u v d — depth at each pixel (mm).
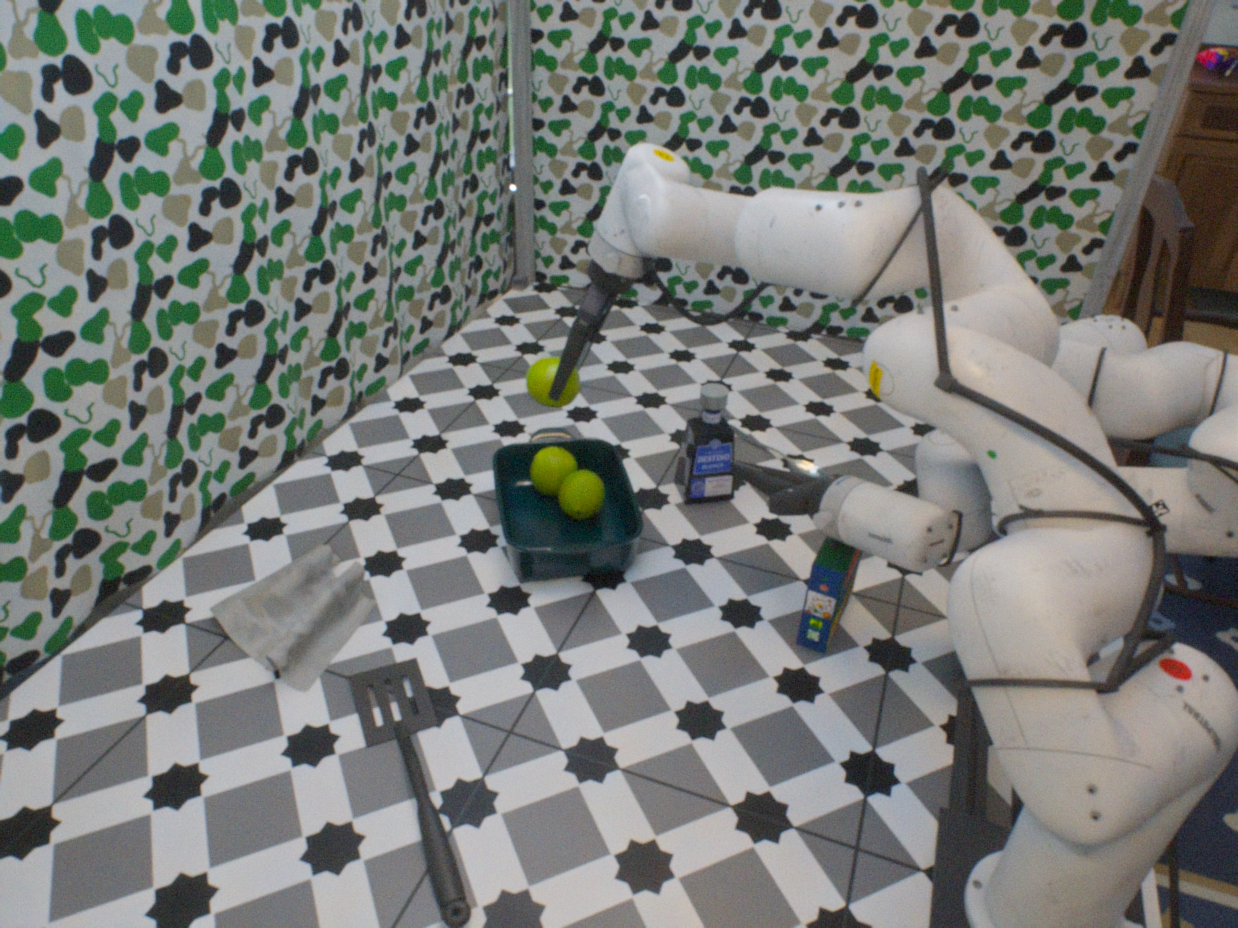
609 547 1157
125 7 961
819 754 975
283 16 1164
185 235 1109
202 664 1046
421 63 1474
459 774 936
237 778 921
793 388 1655
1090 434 621
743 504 1349
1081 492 613
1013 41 1478
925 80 1549
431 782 926
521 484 1355
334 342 1424
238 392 1257
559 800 915
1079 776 565
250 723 979
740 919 819
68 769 923
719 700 1032
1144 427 978
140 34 984
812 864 867
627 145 1787
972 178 1610
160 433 1135
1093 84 1474
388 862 852
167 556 1180
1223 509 831
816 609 1069
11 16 846
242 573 1178
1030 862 717
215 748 951
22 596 997
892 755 978
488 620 1124
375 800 906
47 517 1018
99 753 940
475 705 1012
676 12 1634
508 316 1862
